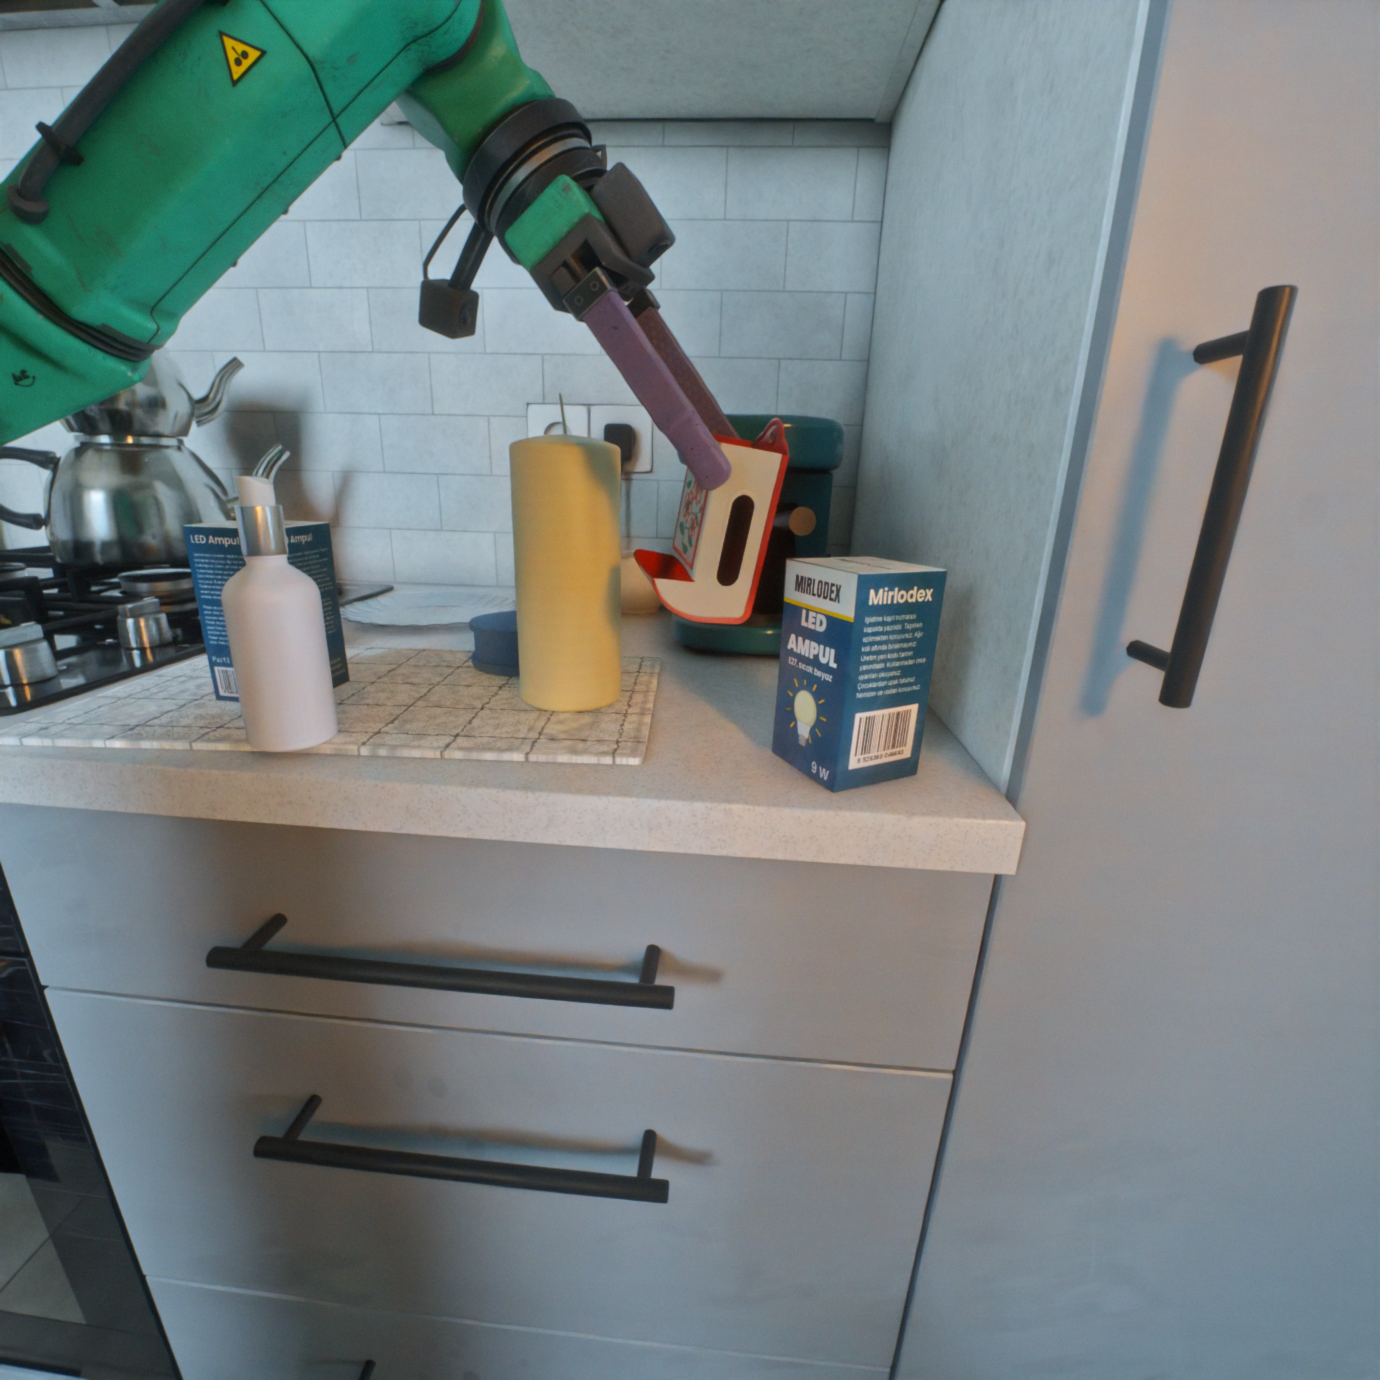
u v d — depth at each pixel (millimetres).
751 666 580
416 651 578
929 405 539
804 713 363
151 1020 435
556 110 294
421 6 248
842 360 818
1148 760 329
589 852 369
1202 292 268
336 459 902
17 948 426
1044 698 324
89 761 358
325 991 415
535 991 349
